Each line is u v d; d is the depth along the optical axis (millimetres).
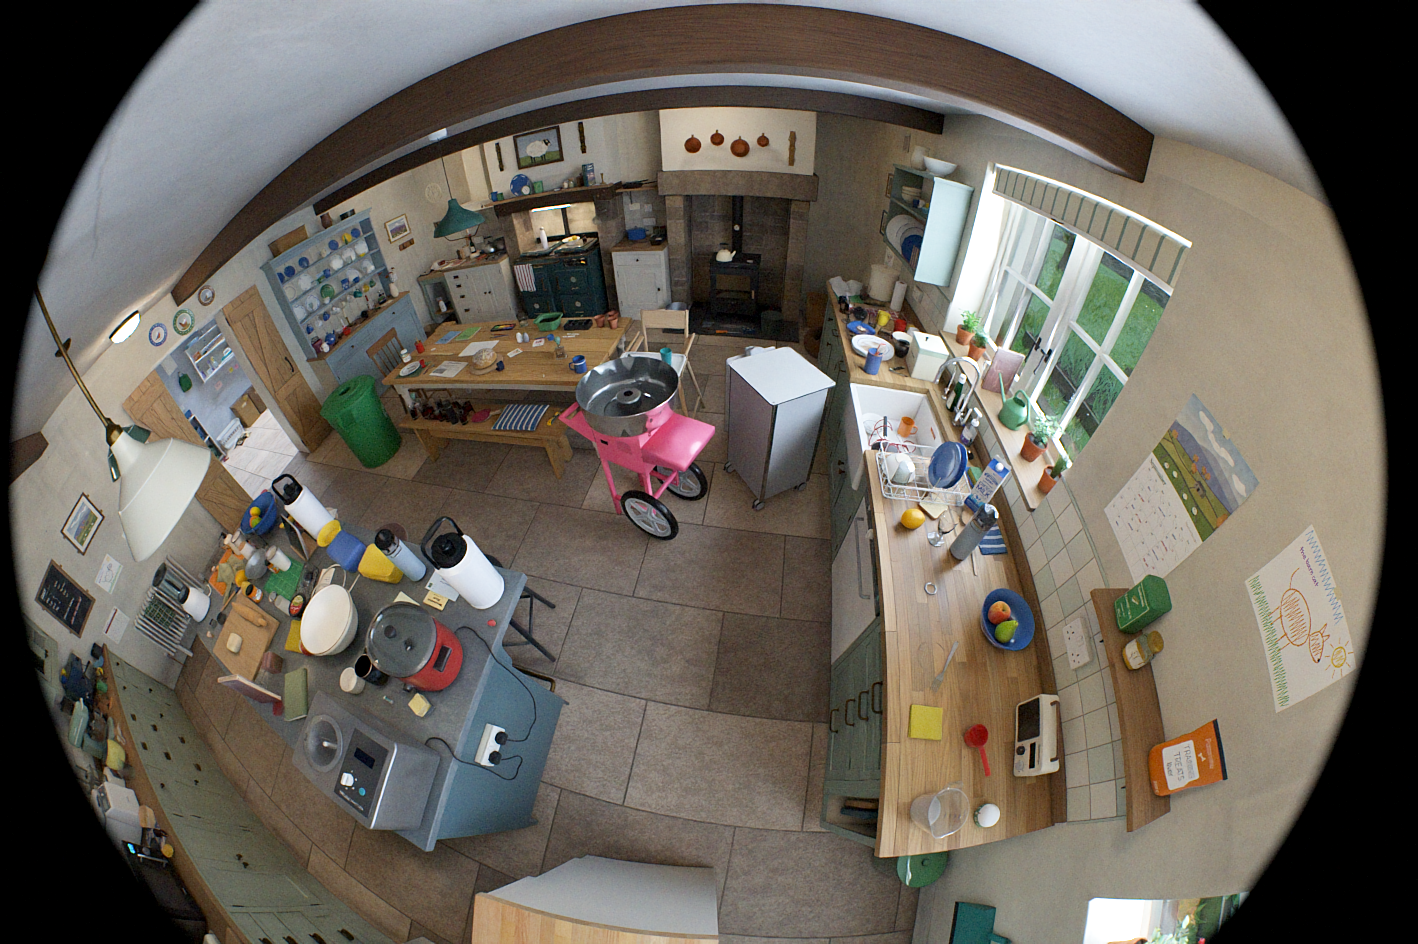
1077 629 803
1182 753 274
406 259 4074
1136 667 490
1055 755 650
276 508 1404
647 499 2175
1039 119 492
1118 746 505
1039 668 944
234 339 2009
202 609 959
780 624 2064
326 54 229
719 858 1267
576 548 2424
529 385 2529
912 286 2549
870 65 551
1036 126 515
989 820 637
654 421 1829
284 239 2085
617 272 4058
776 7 482
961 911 685
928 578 1229
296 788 1143
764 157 3027
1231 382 333
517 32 513
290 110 340
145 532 248
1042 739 695
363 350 3419
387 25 251
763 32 540
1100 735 585
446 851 1165
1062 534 986
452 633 1066
